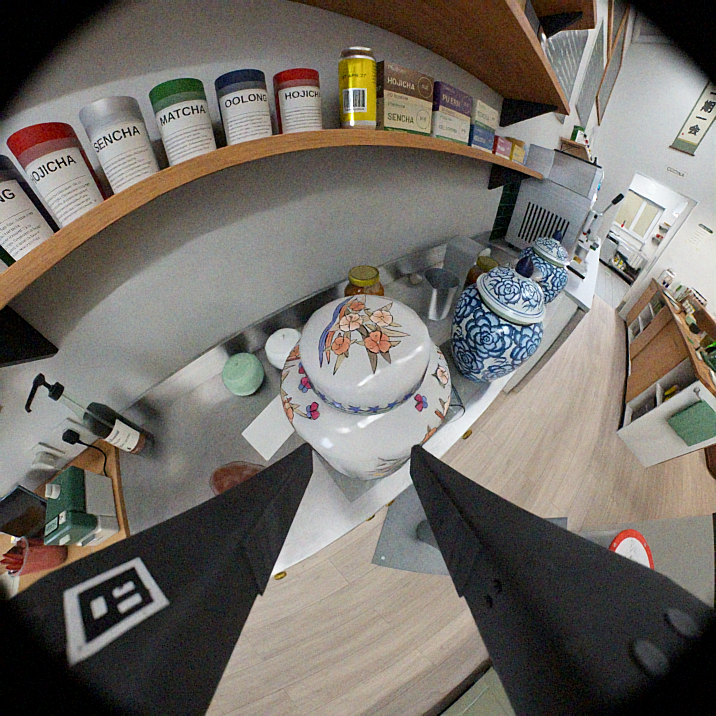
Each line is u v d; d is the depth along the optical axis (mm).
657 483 727
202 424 427
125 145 82
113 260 204
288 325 582
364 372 178
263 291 483
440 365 254
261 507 52
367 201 485
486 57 181
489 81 289
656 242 2149
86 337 218
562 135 718
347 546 909
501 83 278
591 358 1638
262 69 147
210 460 377
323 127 290
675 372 689
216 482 350
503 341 339
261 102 141
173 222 253
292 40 124
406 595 718
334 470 381
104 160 77
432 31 138
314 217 437
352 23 125
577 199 545
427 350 198
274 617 596
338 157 360
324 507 340
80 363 223
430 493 77
